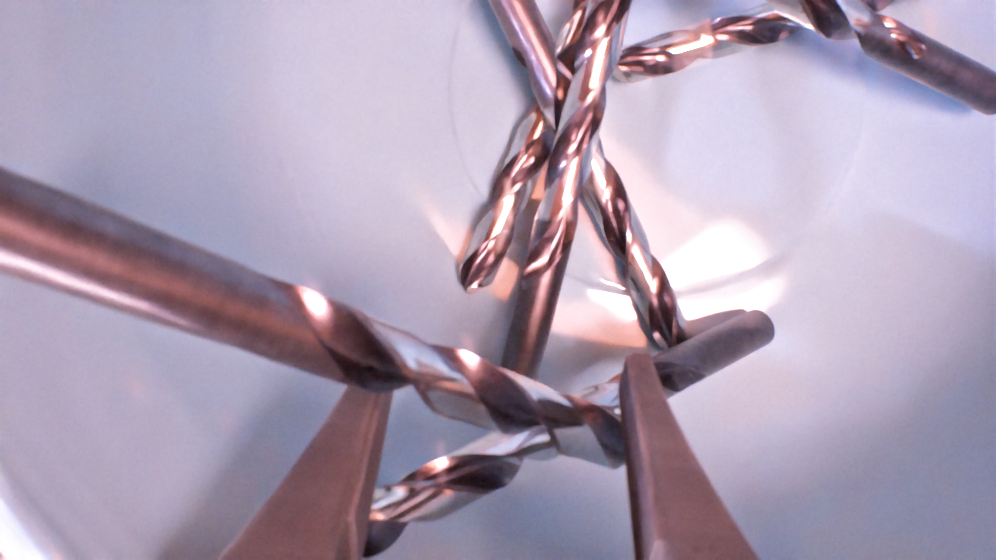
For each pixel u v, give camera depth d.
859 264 0.234
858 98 0.233
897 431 0.209
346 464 0.115
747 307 0.236
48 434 0.114
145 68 0.169
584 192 0.219
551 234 0.209
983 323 0.214
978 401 0.201
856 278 0.234
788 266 0.235
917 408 0.211
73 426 0.118
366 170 0.232
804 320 0.234
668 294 0.223
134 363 0.136
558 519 0.193
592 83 0.198
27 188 0.085
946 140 0.231
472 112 0.234
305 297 0.112
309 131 0.224
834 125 0.233
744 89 0.233
